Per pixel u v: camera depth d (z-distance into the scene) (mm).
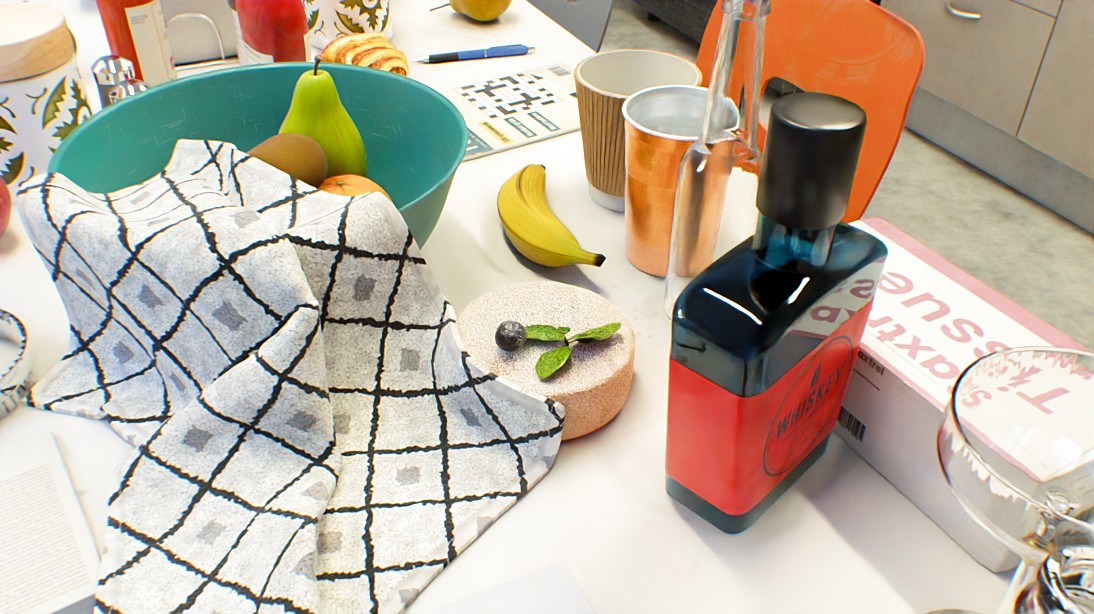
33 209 579
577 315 611
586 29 1538
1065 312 1923
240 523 515
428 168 728
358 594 485
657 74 805
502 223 748
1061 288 1990
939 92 2397
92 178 663
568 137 913
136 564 497
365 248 562
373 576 494
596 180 794
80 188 630
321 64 761
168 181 638
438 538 515
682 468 517
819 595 493
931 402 507
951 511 516
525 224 722
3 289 705
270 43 808
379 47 993
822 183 423
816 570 506
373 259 568
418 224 616
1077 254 2096
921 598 492
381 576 494
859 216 1057
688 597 491
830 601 490
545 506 540
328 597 484
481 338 590
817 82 1129
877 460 559
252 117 765
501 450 568
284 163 649
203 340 561
